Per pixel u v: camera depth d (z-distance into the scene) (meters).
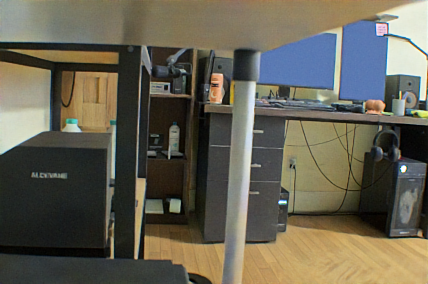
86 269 0.557
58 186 0.740
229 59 2.444
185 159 2.524
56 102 1.513
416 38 2.956
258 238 2.275
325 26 0.363
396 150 2.292
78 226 0.755
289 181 2.953
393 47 2.939
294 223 2.699
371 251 2.212
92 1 0.308
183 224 2.561
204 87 2.255
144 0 0.301
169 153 2.490
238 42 0.528
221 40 0.518
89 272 0.549
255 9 0.315
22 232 0.736
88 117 1.597
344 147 2.978
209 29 0.432
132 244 0.688
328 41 2.592
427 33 2.964
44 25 0.434
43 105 1.463
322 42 2.588
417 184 2.402
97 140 0.854
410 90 2.600
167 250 2.121
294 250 2.208
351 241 2.375
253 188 2.236
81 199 0.751
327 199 2.989
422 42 2.967
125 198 0.677
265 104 2.216
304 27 0.379
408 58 2.965
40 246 0.746
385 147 3.023
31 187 0.730
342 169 2.996
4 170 0.716
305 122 2.917
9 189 0.722
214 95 2.108
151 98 2.723
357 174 3.017
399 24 2.925
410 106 2.613
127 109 0.661
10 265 0.541
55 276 0.526
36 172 0.729
